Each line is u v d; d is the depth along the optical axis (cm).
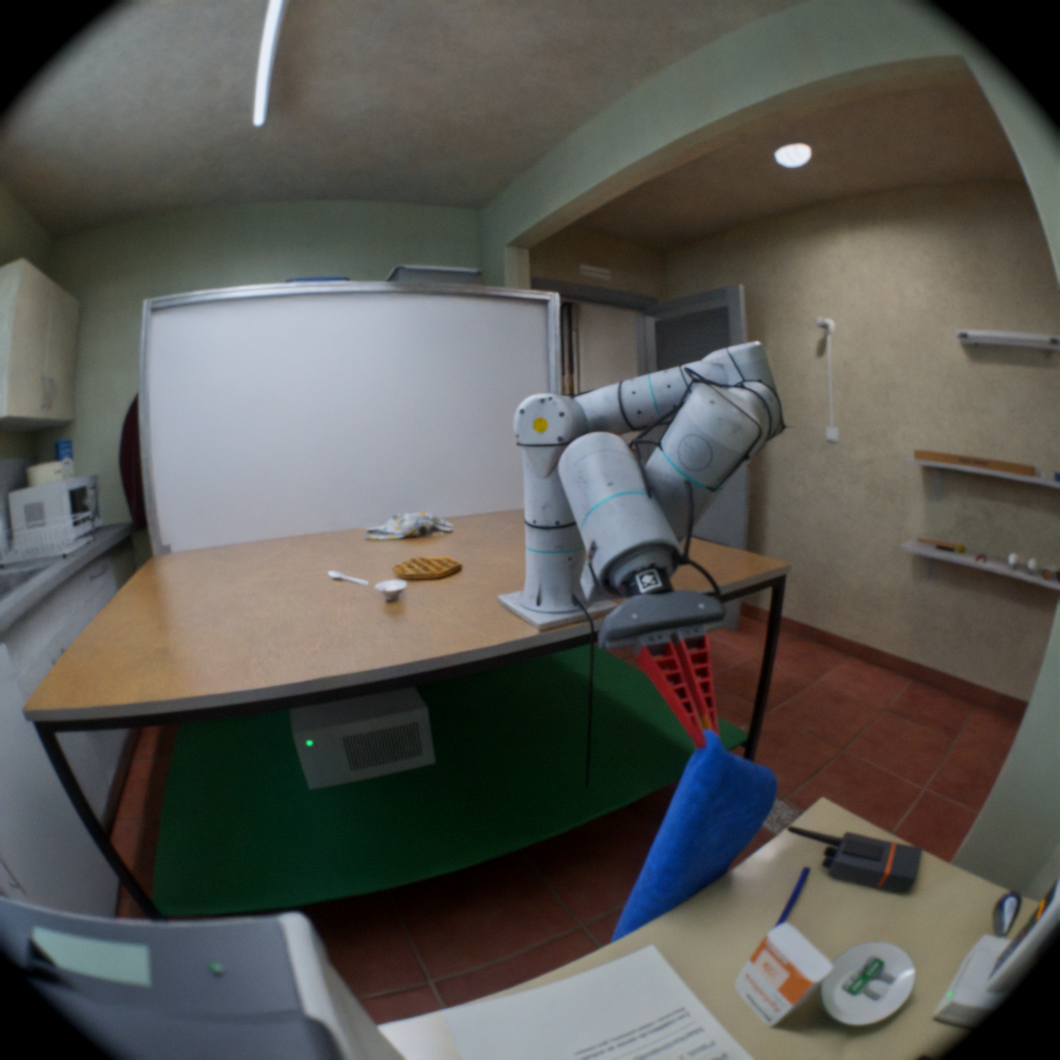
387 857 101.6
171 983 9.7
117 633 85.7
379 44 95.8
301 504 188.2
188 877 80.5
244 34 69.3
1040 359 114.2
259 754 138.4
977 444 156.4
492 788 130.6
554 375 225.6
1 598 76.4
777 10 64.4
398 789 128.8
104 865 78.5
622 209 251.3
